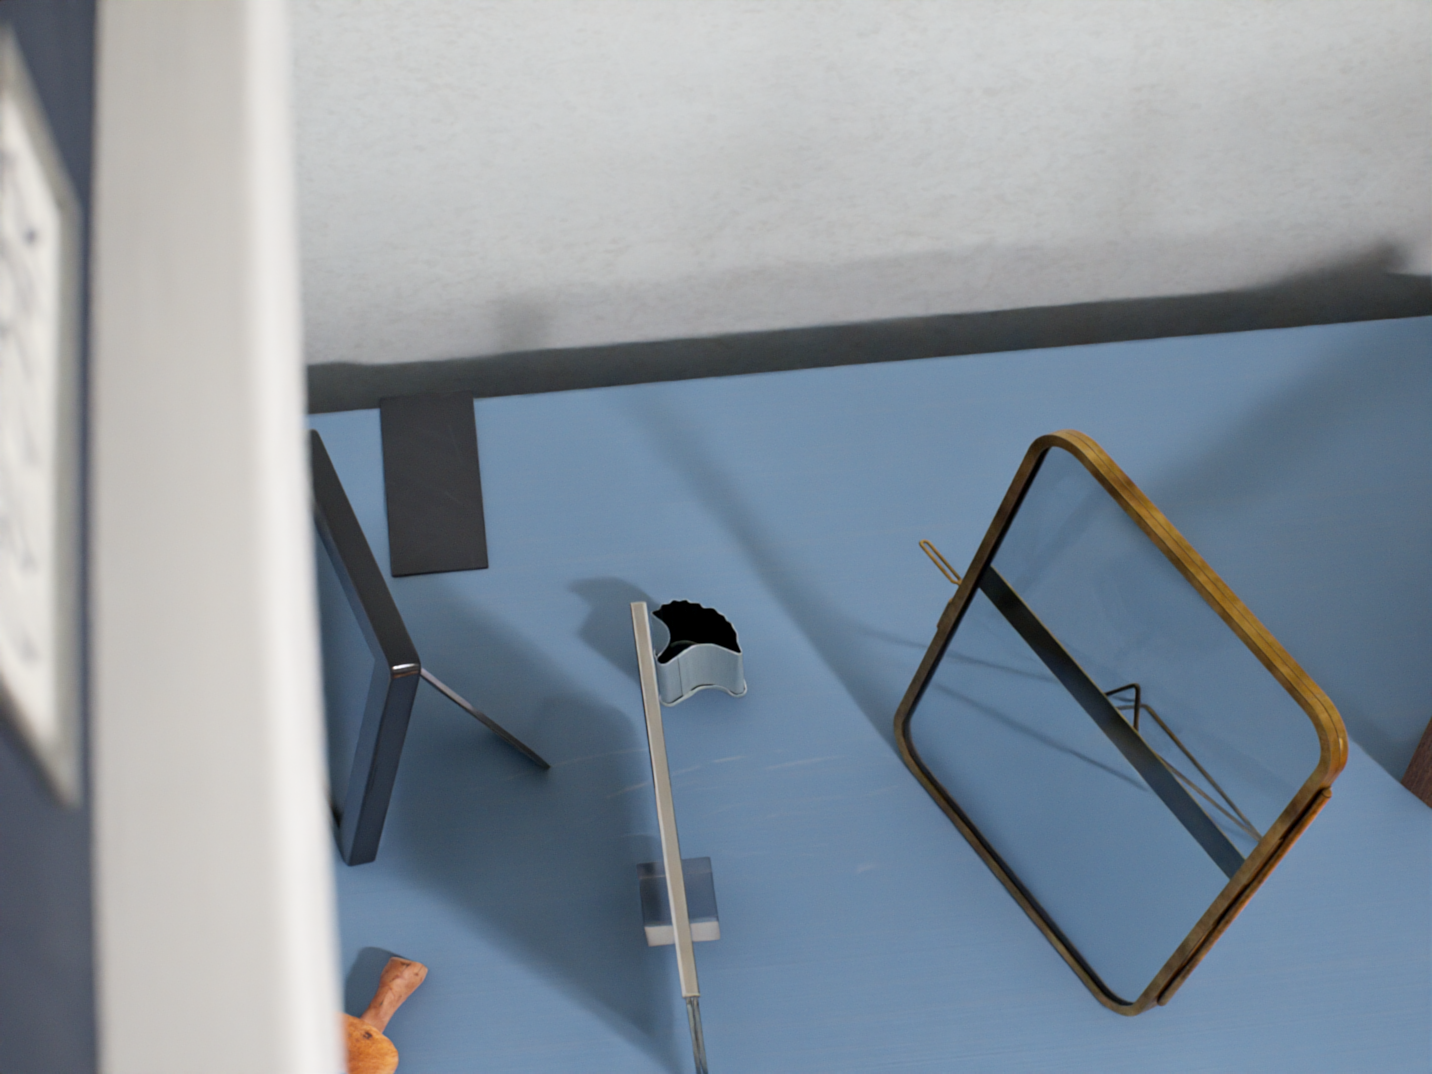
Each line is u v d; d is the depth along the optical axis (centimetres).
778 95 122.6
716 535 124.8
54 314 29.3
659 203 129.1
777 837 117.0
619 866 116.5
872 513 125.2
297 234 128.5
